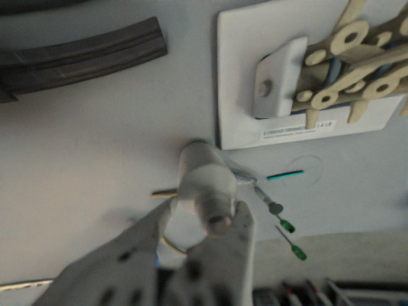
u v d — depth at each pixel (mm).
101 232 237
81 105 165
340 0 146
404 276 1977
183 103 173
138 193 217
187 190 108
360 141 218
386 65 129
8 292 254
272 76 129
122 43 131
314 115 125
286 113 129
